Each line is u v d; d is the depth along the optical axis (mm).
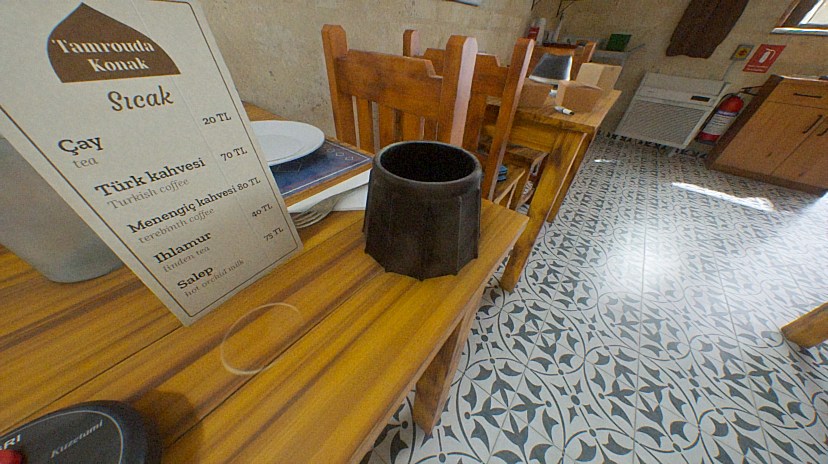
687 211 1825
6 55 105
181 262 169
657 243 1509
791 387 899
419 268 219
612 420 789
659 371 916
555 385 859
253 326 183
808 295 1251
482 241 273
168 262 163
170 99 148
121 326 177
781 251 1518
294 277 220
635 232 1584
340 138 711
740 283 1288
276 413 144
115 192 138
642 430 773
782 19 2096
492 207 327
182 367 159
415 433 735
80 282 203
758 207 1935
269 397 149
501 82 680
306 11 743
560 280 1233
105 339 170
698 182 2232
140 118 140
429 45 1202
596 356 946
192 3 147
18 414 137
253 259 209
